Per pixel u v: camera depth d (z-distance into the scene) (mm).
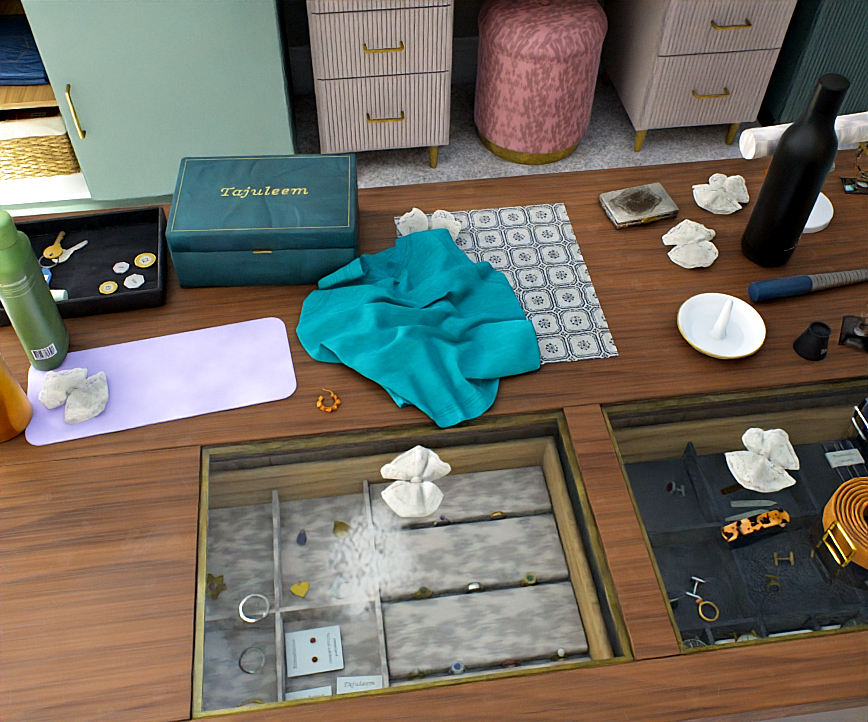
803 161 1064
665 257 1212
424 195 1296
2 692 824
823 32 2546
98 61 2201
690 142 2868
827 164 1067
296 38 2893
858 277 1168
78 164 2568
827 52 2600
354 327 1094
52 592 889
